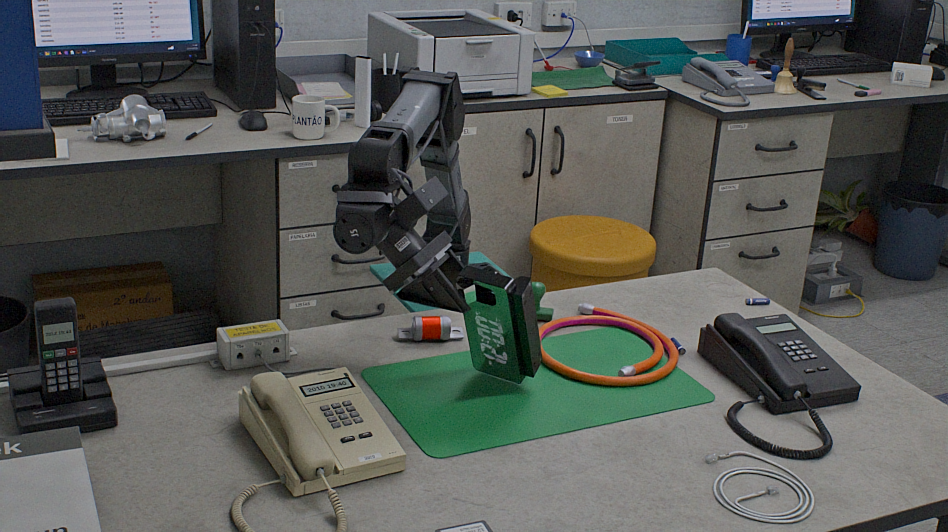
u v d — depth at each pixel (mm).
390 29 3260
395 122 1654
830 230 4642
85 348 3118
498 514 1410
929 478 1543
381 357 1776
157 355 1741
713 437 1609
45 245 3342
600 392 1707
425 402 1651
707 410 1679
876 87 3688
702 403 1695
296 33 3438
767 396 1690
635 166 3555
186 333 3246
